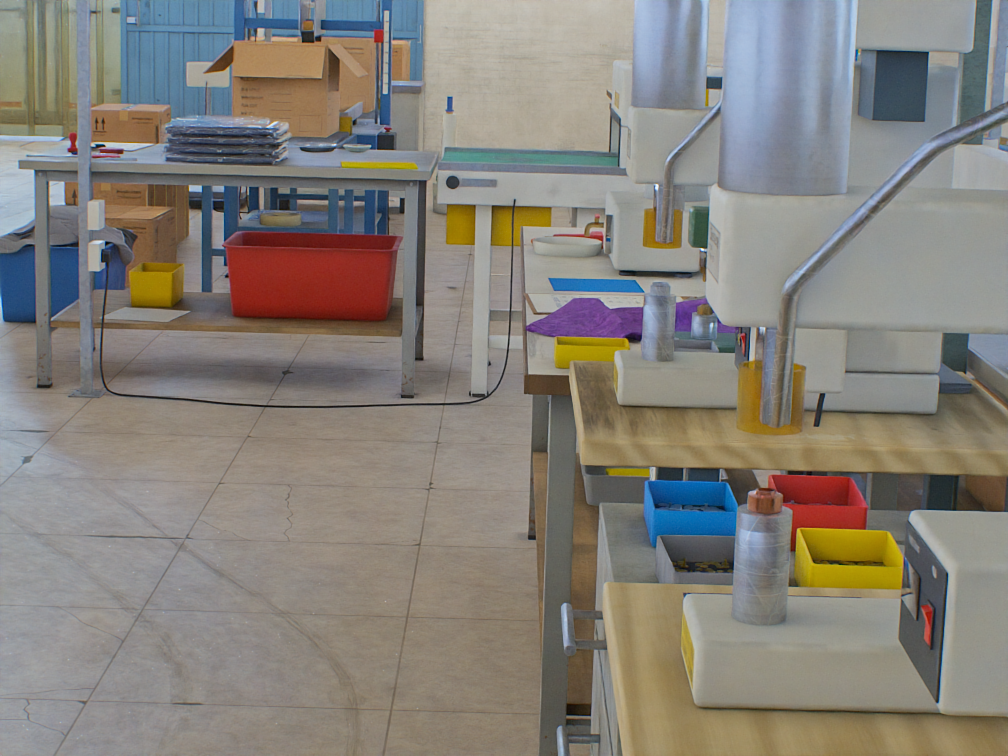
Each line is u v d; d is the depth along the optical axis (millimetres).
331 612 4206
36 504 5007
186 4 16055
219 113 16221
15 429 5841
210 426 5957
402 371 6437
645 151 2371
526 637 4079
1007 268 1339
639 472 4502
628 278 3907
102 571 4451
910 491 4394
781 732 1355
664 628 1573
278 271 6544
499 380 6387
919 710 1394
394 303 6978
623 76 6275
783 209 1332
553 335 3201
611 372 2646
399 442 5818
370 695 3716
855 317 1346
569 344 3006
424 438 5879
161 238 8795
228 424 5992
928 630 1269
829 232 1335
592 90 16227
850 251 1337
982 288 1342
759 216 1333
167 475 5344
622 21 16120
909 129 2360
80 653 3900
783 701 1393
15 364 6837
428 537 4810
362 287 6558
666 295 2449
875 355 2412
